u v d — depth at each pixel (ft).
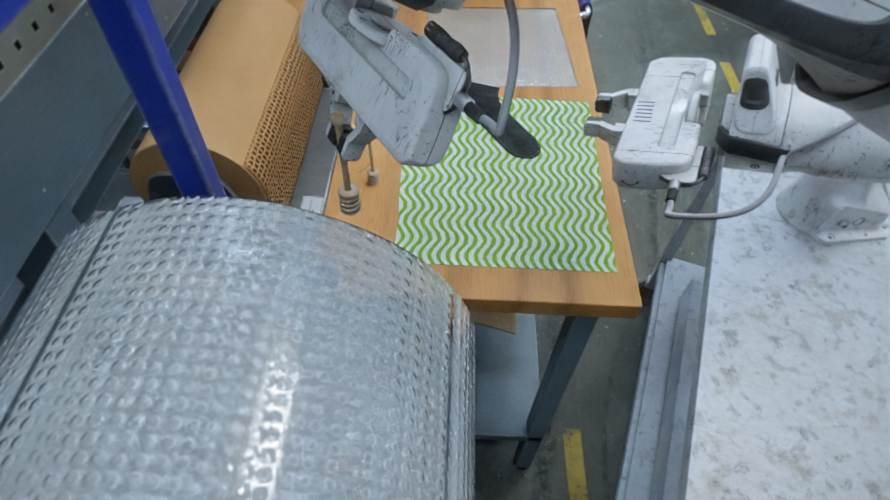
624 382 5.525
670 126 1.911
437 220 2.988
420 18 4.232
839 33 0.804
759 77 1.677
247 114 2.514
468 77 1.230
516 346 4.841
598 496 4.857
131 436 0.991
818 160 1.752
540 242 2.917
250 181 2.436
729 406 3.051
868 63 0.816
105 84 2.482
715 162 4.572
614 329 5.894
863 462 2.887
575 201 3.107
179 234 1.277
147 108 1.421
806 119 1.728
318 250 1.322
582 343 3.187
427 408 1.310
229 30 2.790
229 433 1.022
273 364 1.124
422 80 1.256
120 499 0.927
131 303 1.166
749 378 3.158
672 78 2.087
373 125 1.397
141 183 2.468
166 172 2.337
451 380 1.447
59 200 2.222
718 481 2.804
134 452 0.974
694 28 9.637
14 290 2.482
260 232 1.300
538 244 2.909
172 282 1.194
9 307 2.429
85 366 1.084
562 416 5.288
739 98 1.744
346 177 1.681
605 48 9.165
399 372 1.282
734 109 1.805
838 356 3.264
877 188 3.673
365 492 1.086
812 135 1.727
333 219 1.392
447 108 1.268
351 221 2.968
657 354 4.914
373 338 1.275
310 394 1.122
